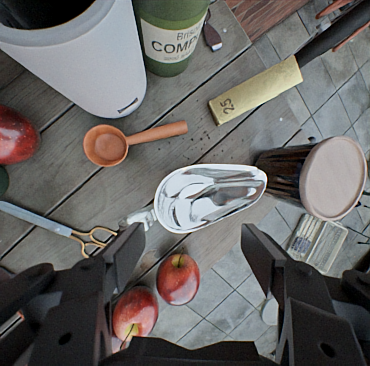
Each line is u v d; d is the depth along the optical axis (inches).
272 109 10.70
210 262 11.25
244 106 8.91
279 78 8.37
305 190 6.46
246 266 53.93
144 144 9.15
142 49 7.00
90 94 5.13
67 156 8.32
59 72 3.77
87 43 3.26
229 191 8.36
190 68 9.13
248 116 10.62
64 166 8.35
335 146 6.69
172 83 9.03
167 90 9.02
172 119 9.31
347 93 54.07
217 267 51.25
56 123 7.99
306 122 51.44
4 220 7.98
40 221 8.14
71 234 8.89
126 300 8.41
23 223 8.23
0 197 7.80
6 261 8.24
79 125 8.25
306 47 10.85
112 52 3.97
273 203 11.79
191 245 10.72
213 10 8.95
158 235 10.09
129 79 5.58
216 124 9.80
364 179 7.25
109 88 5.19
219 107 9.02
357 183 7.35
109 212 9.22
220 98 8.87
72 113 8.10
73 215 8.78
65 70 3.73
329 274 65.43
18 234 8.23
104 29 3.28
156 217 6.71
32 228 8.55
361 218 65.23
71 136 8.24
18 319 9.05
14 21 3.76
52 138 8.04
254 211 11.49
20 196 8.03
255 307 58.14
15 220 8.11
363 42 52.98
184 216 8.17
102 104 6.07
